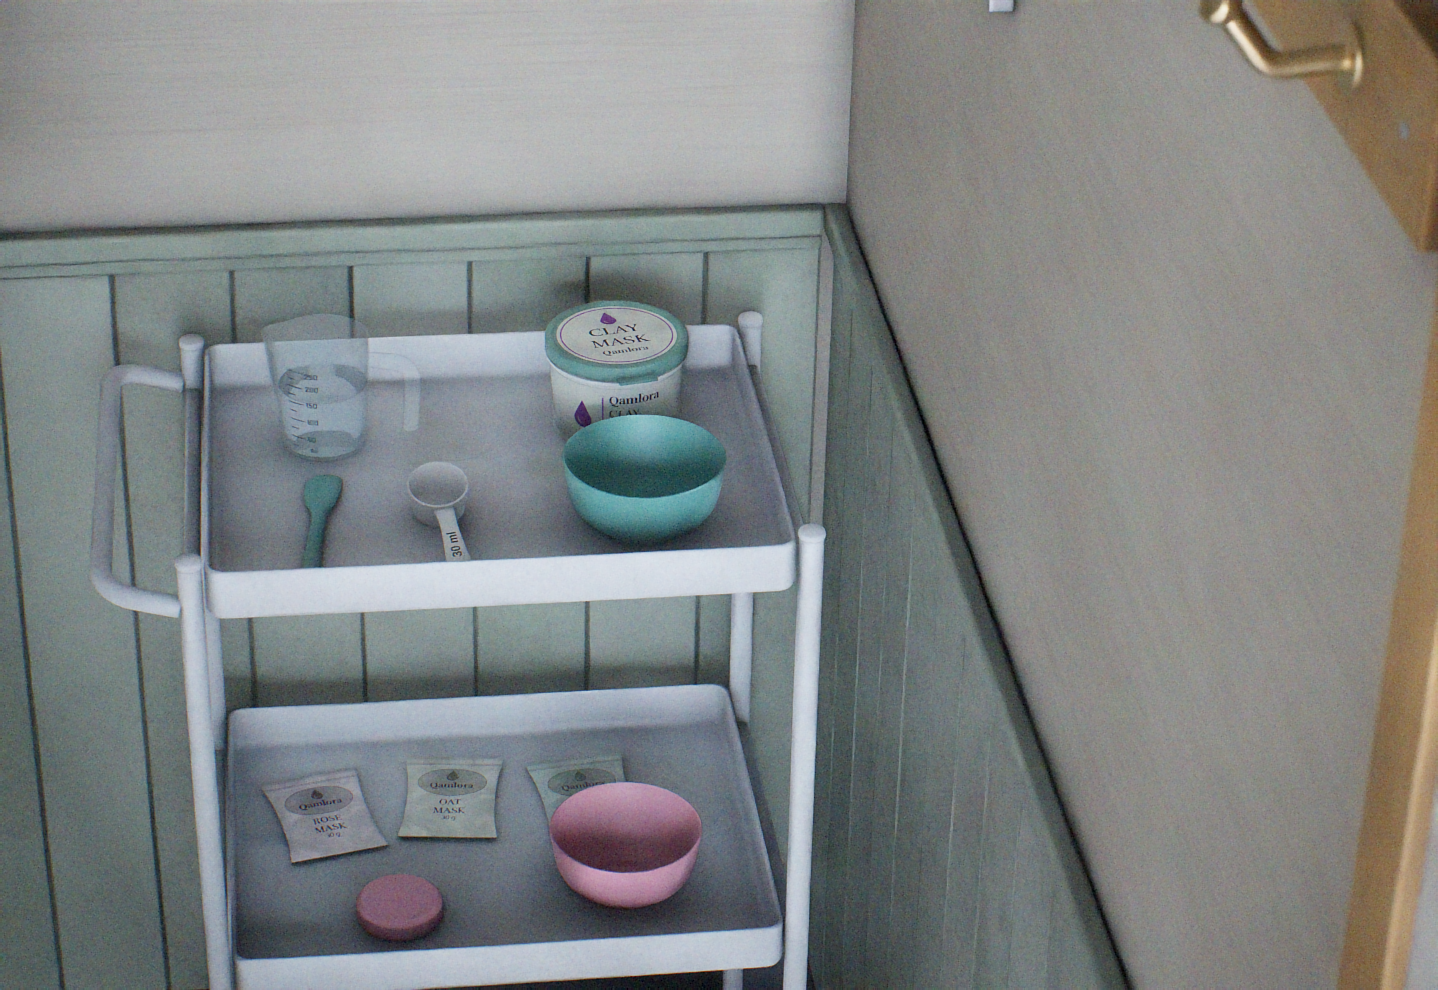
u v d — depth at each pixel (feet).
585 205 8.960
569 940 8.367
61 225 8.687
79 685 9.303
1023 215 6.925
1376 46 4.454
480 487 8.312
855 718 9.140
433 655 9.481
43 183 8.623
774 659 9.709
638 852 8.840
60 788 9.447
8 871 9.543
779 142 8.986
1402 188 4.374
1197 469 5.666
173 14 8.483
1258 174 5.244
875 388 8.596
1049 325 6.728
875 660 8.762
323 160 8.751
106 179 8.653
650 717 9.412
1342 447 4.875
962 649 7.593
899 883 8.540
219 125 8.648
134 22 8.471
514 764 9.206
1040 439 6.849
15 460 8.942
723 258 9.081
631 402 8.412
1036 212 6.805
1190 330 5.677
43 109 8.529
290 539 8.044
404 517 8.166
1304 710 5.105
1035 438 6.895
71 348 8.823
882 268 8.586
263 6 8.522
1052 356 6.712
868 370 8.686
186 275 8.792
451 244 8.866
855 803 9.181
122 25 8.468
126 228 8.728
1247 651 5.405
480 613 9.448
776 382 9.289
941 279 7.818
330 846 8.794
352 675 9.460
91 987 9.788
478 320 9.024
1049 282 6.713
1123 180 6.090
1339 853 4.952
